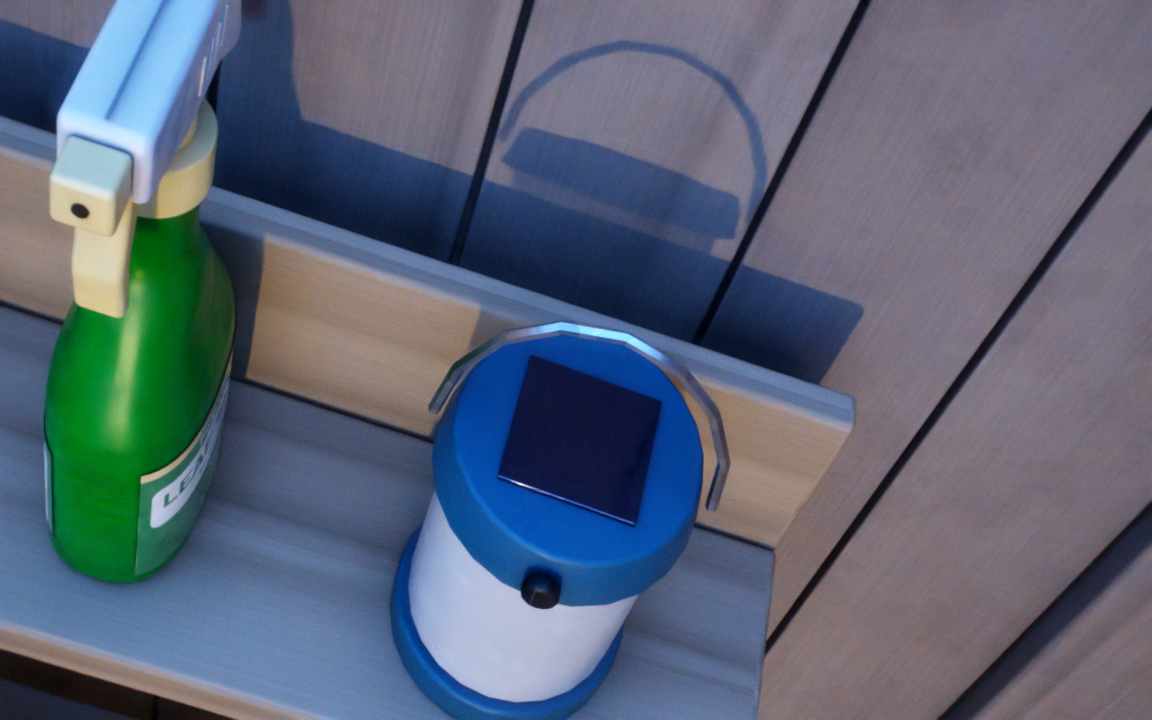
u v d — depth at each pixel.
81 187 0.384
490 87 0.570
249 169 0.625
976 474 0.683
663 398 0.526
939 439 0.670
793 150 0.573
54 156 0.560
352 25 0.561
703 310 0.638
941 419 0.661
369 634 0.586
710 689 0.608
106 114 0.391
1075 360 0.619
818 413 0.584
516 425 0.505
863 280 0.610
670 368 0.472
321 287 0.579
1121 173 0.547
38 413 0.599
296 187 0.628
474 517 0.494
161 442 0.509
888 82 0.537
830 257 0.604
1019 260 0.587
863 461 0.692
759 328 0.641
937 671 0.806
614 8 0.535
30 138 0.561
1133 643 0.726
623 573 0.495
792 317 0.632
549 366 0.520
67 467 0.517
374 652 0.583
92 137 0.392
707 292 0.630
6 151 0.557
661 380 0.530
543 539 0.488
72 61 0.598
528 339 0.476
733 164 0.577
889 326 0.626
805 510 0.727
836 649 0.808
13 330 0.614
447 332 0.585
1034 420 0.650
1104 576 0.707
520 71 0.563
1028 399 0.641
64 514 0.540
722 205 0.593
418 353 0.597
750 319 0.638
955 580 0.744
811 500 0.720
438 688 0.568
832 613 0.784
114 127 0.392
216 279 0.520
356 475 0.618
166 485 0.527
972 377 0.638
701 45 0.539
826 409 0.586
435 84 0.574
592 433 0.510
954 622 0.770
